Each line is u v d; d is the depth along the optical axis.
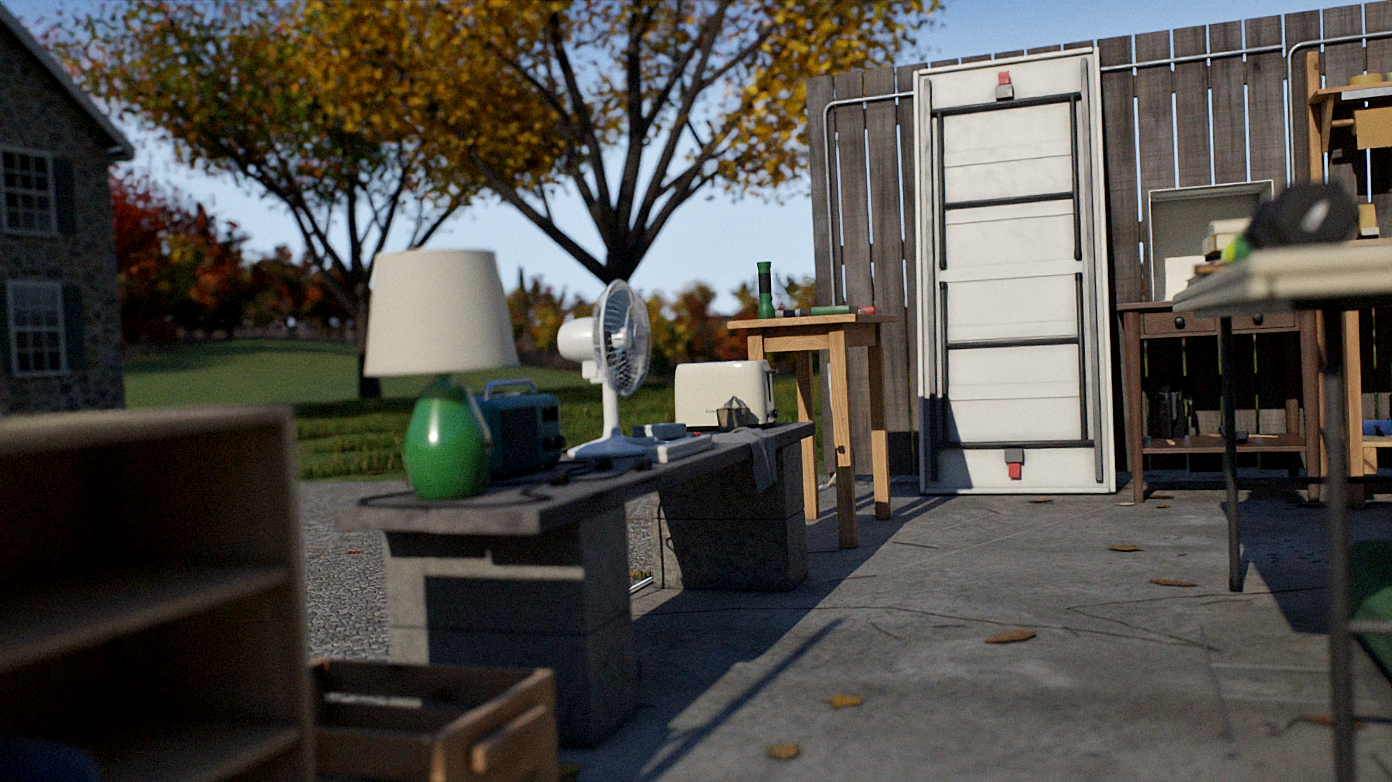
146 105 26.812
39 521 1.387
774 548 3.060
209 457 1.401
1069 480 4.552
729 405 3.154
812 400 4.265
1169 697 2.033
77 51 28.570
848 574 3.238
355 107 20.259
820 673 2.291
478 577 1.980
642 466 2.231
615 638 2.017
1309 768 1.683
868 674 2.268
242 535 1.389
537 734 1.635
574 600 1.917
